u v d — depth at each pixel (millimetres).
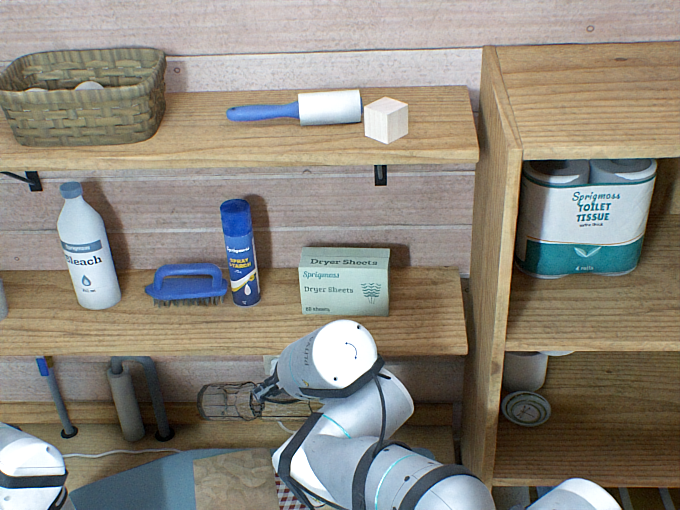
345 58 1496
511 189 1180
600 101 1254
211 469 1800
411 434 1972
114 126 1354
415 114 1415
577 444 1592
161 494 1753
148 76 1475
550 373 1755
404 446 1127
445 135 1346
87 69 1475
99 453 1972
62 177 1676
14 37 1507
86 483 1899
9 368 1984
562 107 1243
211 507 1714
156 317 1645
